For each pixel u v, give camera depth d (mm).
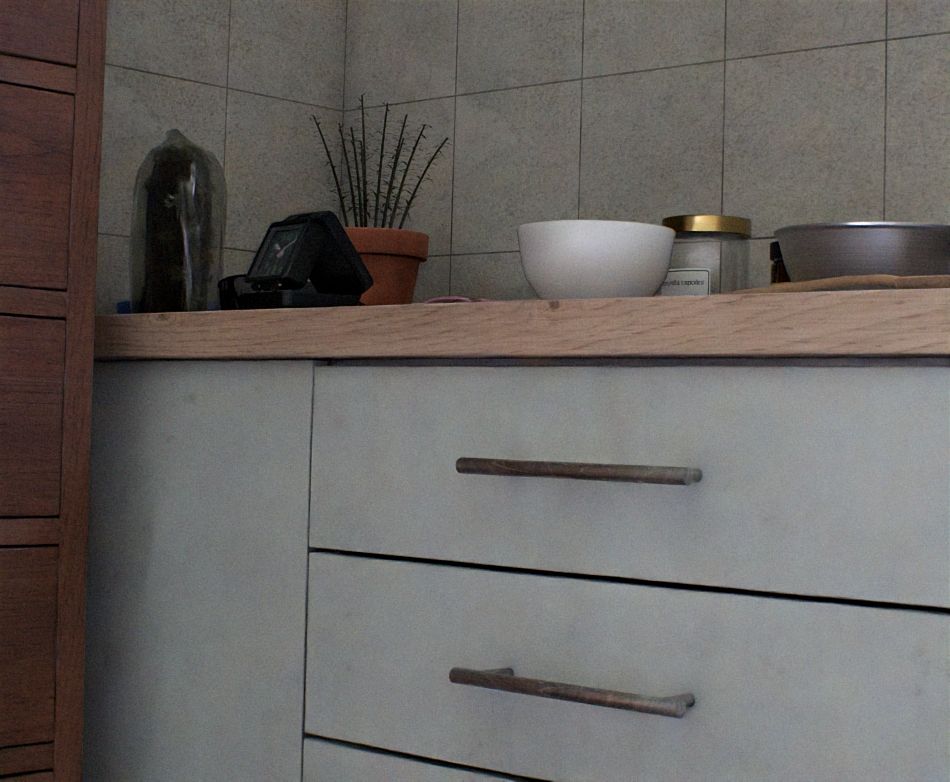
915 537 1094
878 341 1094
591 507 1266
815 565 1142
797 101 1894
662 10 2018
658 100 2018
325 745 1439
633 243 1473
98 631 1650
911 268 1304
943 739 1076
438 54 2251
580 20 2098
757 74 1929
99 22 1516
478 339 1316
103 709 1642
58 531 1492
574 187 2096
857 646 1119
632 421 1244
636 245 1475
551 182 2120
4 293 1450
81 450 1509
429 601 1367
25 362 1464
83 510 1511
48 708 1483
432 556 1367
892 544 1105
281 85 2282
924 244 1300
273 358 1497
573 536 1276
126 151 2104
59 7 1483
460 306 1329
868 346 1099
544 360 1325
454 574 1351
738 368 1186
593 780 1256
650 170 2023
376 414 1412
